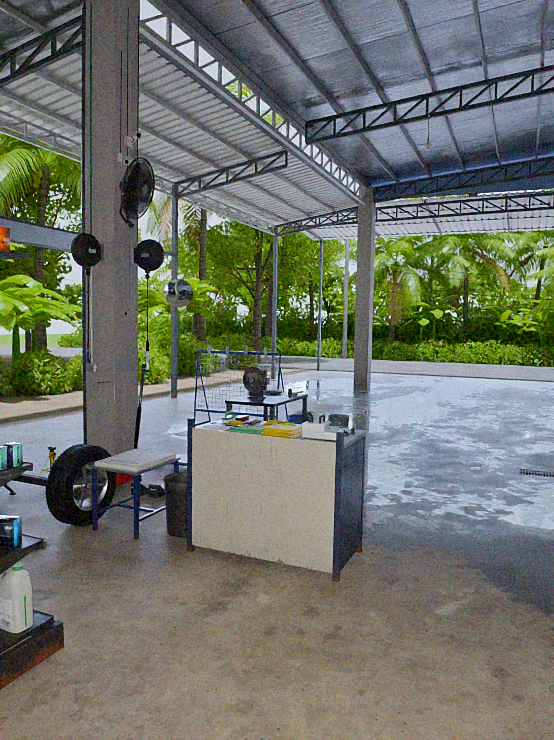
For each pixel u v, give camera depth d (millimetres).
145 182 5523
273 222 16465
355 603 3153
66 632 2786
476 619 2990
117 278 5850
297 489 3484
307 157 11034
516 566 3678
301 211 15439
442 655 2651
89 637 2748
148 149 10020
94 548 3857
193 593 3237
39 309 13590
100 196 5810
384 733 2123
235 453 3645
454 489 5463
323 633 2834
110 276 5823
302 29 7599
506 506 4950
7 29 6149
